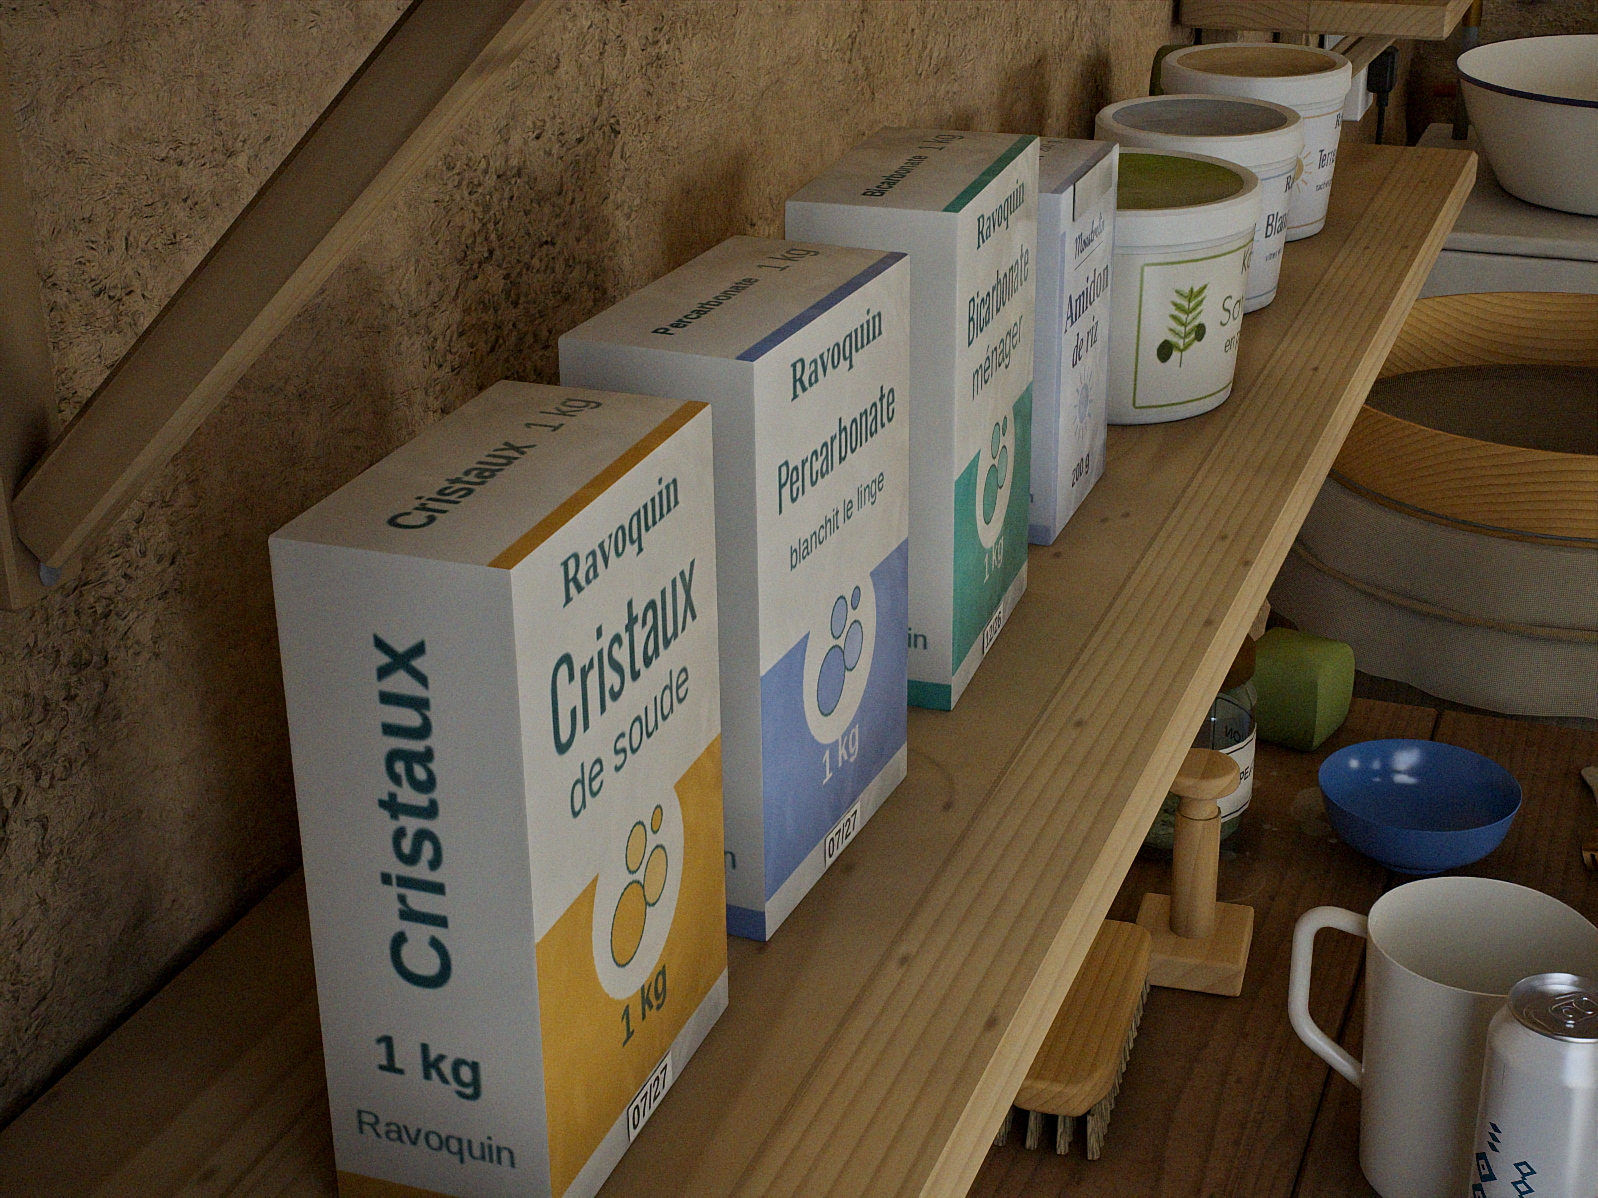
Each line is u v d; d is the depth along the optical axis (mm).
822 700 659
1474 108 2509
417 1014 518
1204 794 1345
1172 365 1013
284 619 489
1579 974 1193
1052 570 881
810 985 630
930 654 769
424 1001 516
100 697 604
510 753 483
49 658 583
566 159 808
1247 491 952
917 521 752
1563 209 2479
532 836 491
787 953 644
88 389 582
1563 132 2406
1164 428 1020
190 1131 576
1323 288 1207
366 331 701
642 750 541
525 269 791
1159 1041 1338
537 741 487
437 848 499
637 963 555
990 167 758
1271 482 960
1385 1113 1188
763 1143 568
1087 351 915
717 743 587
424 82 444
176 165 602
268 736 680
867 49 1073
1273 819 1568
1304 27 1618
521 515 491
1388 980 1159
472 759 486
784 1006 621
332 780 501
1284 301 1187
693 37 893
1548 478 1719
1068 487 915
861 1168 559
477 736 484
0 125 500
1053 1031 1271
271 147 641
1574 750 1652
